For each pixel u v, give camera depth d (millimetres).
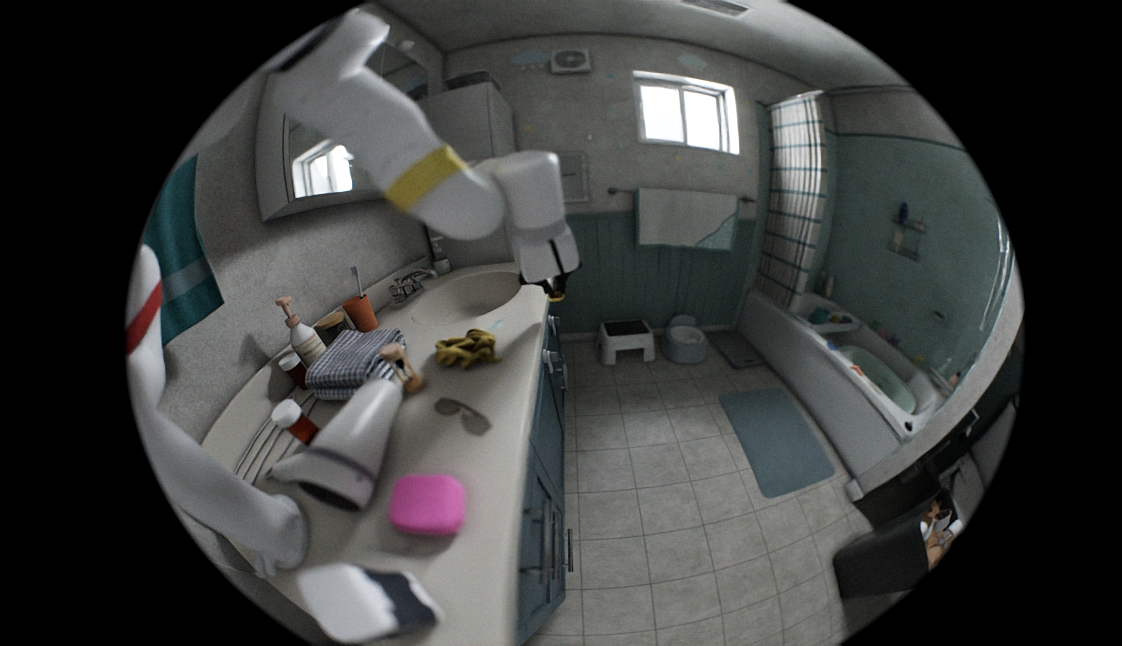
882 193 644
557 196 283
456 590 111
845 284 1245
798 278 1077
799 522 567
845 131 615
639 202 1190
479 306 931
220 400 159
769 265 1322
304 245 376
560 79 765
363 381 299
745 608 304
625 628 340
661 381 1448
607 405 1317
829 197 1077
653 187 1205
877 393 611
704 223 1258
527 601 192
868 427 621
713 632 243
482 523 180
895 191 531
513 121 938
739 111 814
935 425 254
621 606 433
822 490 653
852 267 1142
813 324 1184
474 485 218
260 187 183
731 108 829
